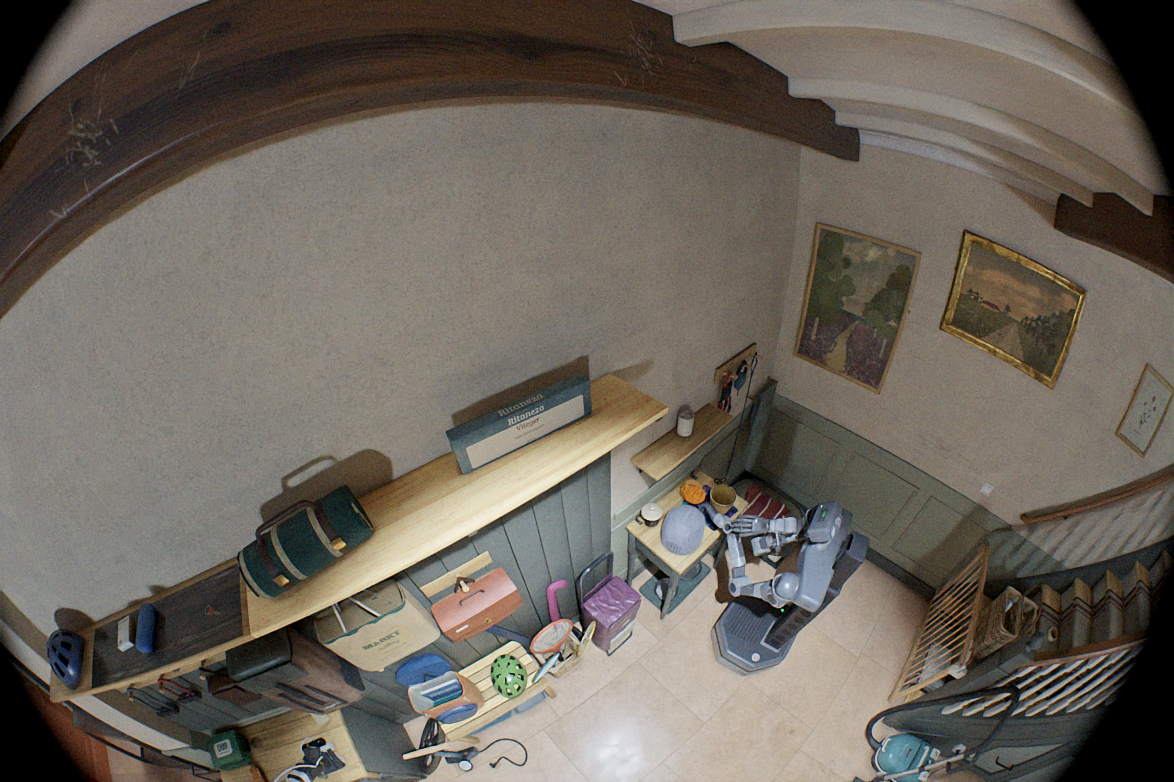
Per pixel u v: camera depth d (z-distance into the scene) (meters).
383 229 0.669
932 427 1.508
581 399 1.060
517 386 1.069
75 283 0.227
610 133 0.895
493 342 0.959
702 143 1.125
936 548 1.564
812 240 1.817
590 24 0.386
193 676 0.549
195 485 0.546
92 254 0.245
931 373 1.446
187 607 0.480
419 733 1.428
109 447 0.360
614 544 1.930
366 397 0.791
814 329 2.025
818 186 1.633
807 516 1.431
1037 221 0.634
